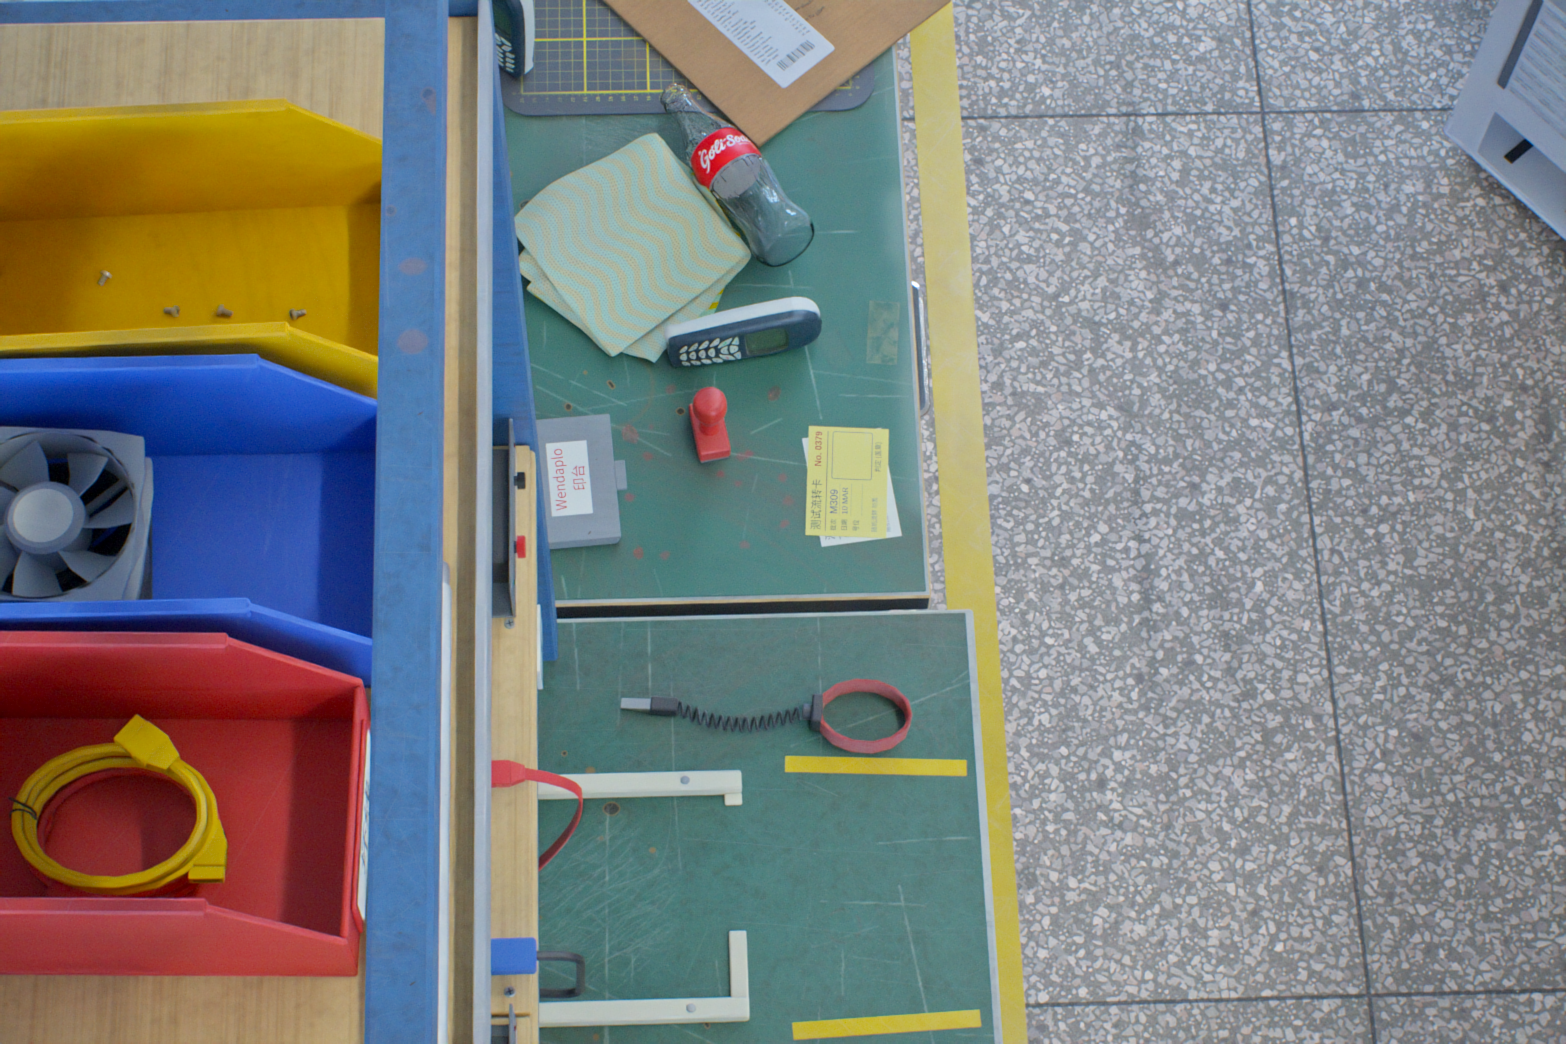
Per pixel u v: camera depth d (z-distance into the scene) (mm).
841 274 2334
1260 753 3013
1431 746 3021
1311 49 3362
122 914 1166
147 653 1224
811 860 2137
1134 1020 2897
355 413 1312
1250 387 3184
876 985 2100
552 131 2381
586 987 2094
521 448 1867
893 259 2341
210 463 1342
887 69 2413
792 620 2213
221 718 1290
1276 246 3256
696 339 2261
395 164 1122
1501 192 3291
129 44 1436
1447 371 3197
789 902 2123
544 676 2190
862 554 2236
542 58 2406
